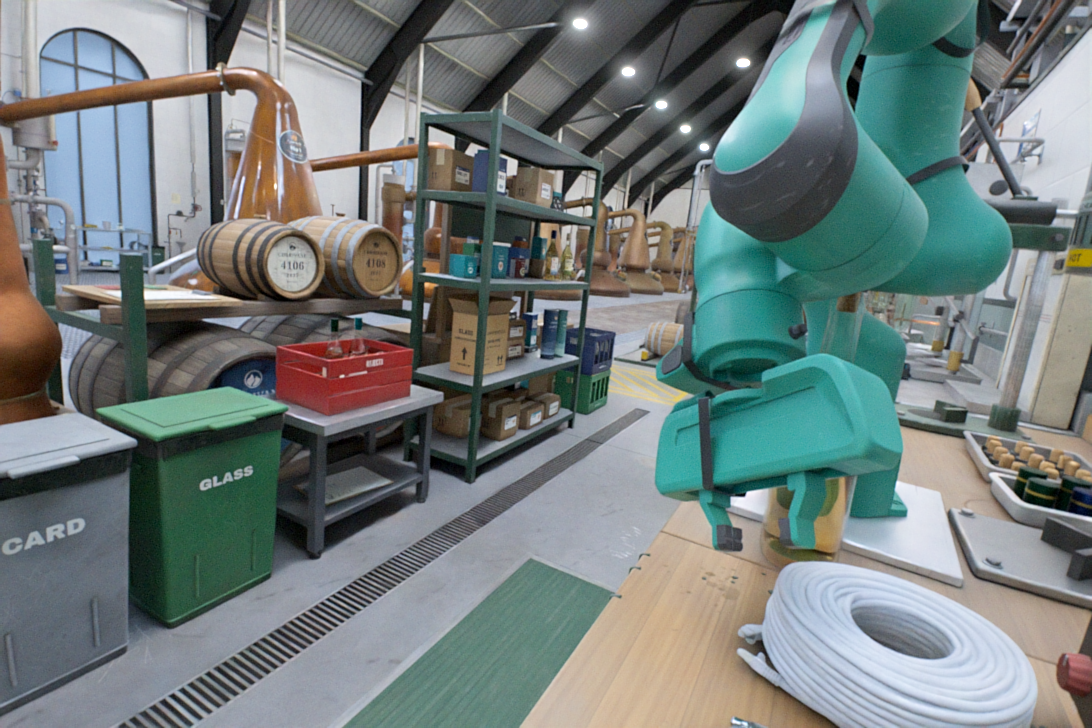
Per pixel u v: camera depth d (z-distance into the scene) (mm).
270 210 7432
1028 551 630
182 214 10959
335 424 1848
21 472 1144
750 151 355
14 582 1202
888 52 473
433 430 3032
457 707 1388
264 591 1757
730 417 431
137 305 1814
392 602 1760
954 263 594
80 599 1330
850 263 398
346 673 1464
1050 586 557
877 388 355
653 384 5309
